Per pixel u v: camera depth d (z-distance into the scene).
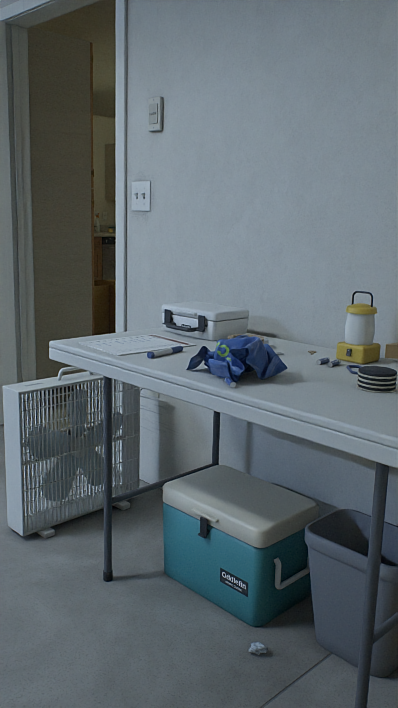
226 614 1.851
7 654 1.658
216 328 2.002
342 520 1.794
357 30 1.804
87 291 4.072
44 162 3.717
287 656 1.679
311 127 1.952
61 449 2.322
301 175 2.000
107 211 9.248
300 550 1.862
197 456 2.512
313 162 1.963
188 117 2.320
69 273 3.957
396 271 1.810
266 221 2.122
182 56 2.303
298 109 1.978
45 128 3.686
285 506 1.870
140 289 2.637
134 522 2.398
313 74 1.924
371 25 1.773
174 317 2.119
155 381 1.607
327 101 1.901
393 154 1.773
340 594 1.624
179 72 2.324
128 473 2.598
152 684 1.565
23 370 3.518
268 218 2.114
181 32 2.292
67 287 3.964
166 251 2.494
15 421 2.159
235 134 2.171
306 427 1.282
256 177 2.129
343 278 1.937
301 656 1.680
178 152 2.379
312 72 1.926
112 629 1.770
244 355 1.514
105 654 1.668
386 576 1.502
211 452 2.452
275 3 1.990
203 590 1.922
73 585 1.977
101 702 1.502
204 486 1.995
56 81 3.686
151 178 2.504
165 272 2.514
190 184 2.354
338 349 1.780
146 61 2.442
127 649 1.689
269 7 2.008
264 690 1.555
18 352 3.492
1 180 3.223
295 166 2.012
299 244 2.038
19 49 3.217
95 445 2.386
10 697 1.510
